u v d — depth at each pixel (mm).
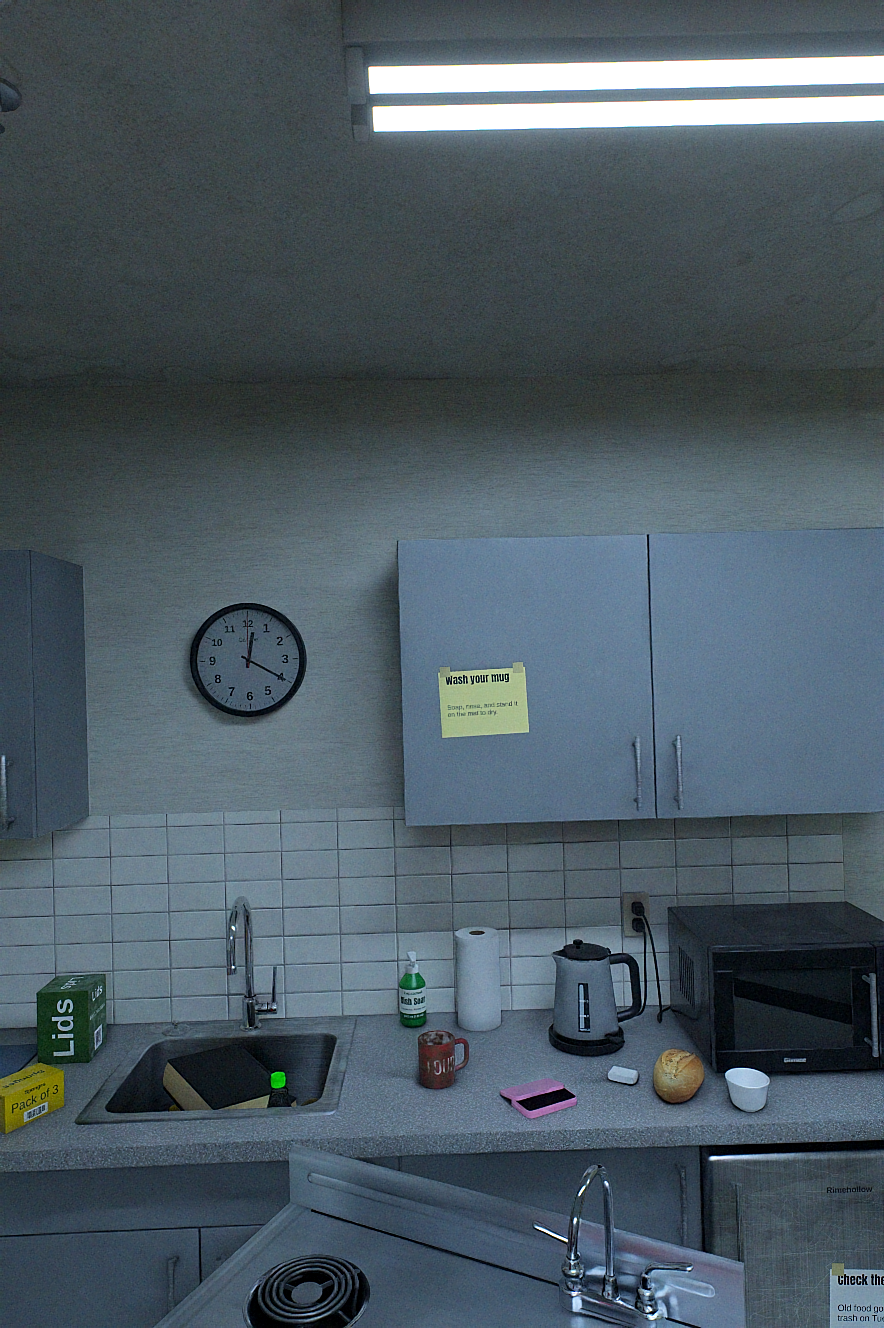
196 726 2326
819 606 2020
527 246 1633
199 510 2330
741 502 2353
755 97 1144
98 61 1122
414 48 1036
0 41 1084
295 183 1405
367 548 2336
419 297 1838
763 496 2354
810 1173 1719
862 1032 1905
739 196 1483
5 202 1440
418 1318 1256
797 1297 1717
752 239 1633
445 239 1598
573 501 2346
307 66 1140
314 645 2332
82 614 2298
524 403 2346
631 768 2010
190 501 2330
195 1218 1740
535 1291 1303
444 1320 1250
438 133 1287
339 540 2335
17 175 1366
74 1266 1735
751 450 2354
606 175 1408
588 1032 2044
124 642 2324
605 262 1705
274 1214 1742
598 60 1065
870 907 2351
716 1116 1748
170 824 2314
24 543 2322
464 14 1023
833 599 2020
